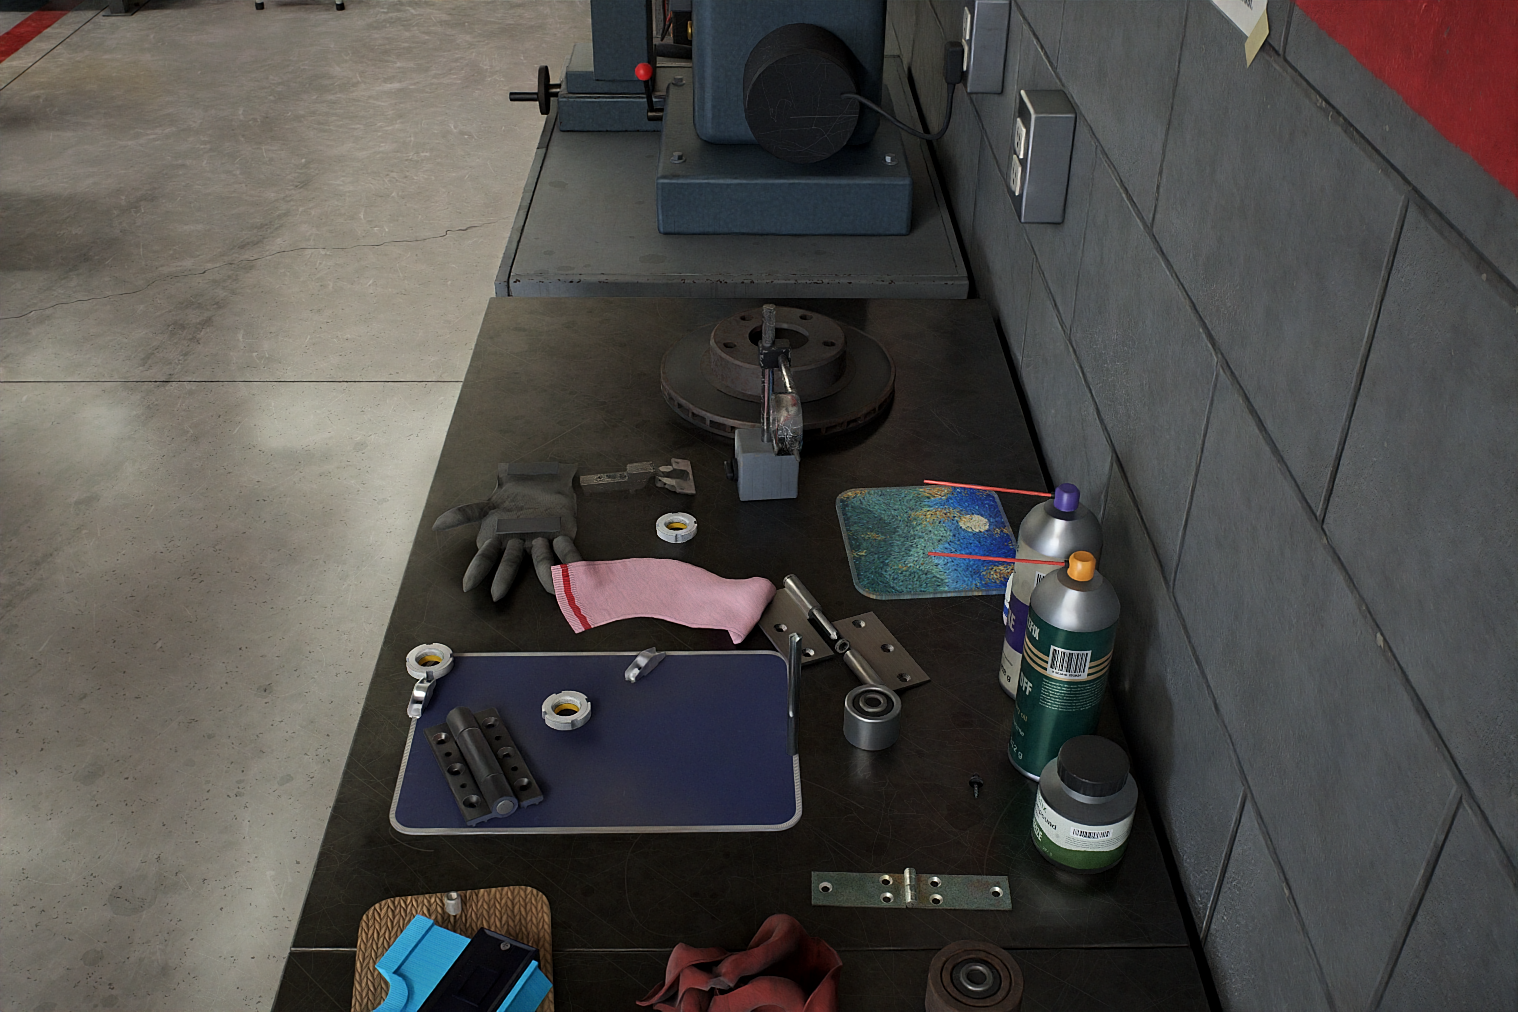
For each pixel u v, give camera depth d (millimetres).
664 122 2205
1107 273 1297
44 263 3933
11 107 4975
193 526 2919
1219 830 993
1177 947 1002
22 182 4411
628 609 1300
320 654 2599
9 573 2782
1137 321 1201
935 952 996
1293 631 863
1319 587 824
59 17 5876
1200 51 1034
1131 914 1025
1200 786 1034
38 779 2330
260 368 3459
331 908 1020
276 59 5419
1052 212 1462
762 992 912
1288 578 871
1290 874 864
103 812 2273
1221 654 991
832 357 1577
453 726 1148
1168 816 1110
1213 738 1007
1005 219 1785
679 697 1205
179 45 5562
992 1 1737
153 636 2633
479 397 1611
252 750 2395
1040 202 1456
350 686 2529
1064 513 1124
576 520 1417
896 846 1076
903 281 1961
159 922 2097
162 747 2396
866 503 1441
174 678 2539
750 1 1984
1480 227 642
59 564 2808
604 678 1223
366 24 5798
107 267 3914
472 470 1489
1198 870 1037
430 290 3813
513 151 4647
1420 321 701
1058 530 1116
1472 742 649
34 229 4120
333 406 3316
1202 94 1030
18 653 2587
